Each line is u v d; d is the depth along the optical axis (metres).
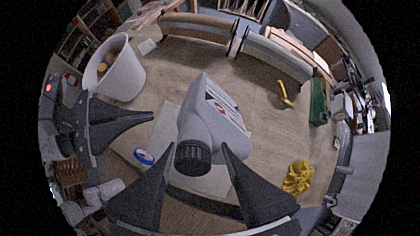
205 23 0.392
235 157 0.109
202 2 1.743
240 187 0.075
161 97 0.499
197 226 0.510
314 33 1.108
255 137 0.502
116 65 0.259
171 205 0.521
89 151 0.081
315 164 0.504
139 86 0.468
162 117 0.488
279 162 0.494
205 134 0.138
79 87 0.967
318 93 0.482
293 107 0.529
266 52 0.436
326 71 0.624
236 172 0.089
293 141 0.511
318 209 1.287
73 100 0.889
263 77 0.542
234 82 0.527
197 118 0.152
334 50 1.057
